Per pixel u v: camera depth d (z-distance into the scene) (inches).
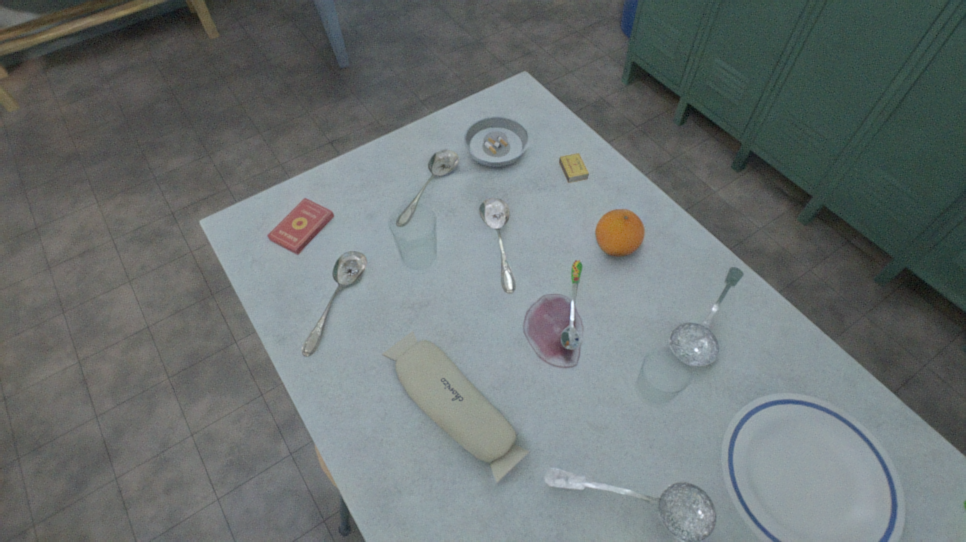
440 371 30.05
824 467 28.94
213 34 97.64
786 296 68.94
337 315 34.23
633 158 81.77
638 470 29.11
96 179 80.41
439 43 96.92
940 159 56.79
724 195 77.81
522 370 32.18
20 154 83.25
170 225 75.75
